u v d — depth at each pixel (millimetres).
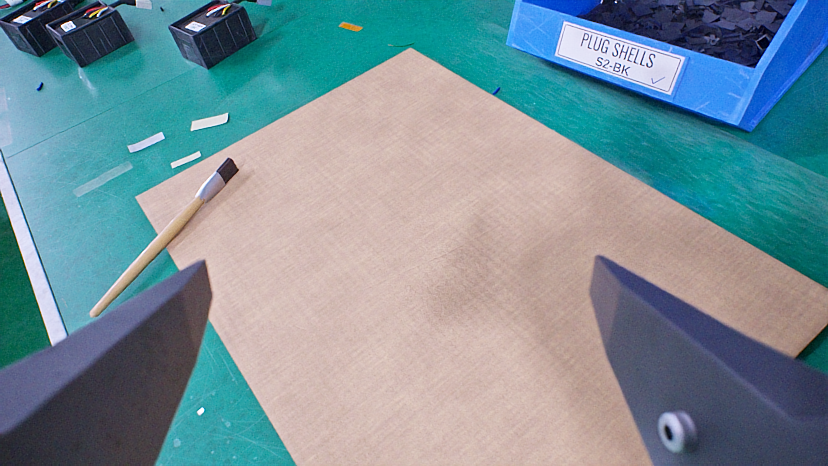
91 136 564
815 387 79
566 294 355
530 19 473
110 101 604
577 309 347
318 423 323
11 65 694
